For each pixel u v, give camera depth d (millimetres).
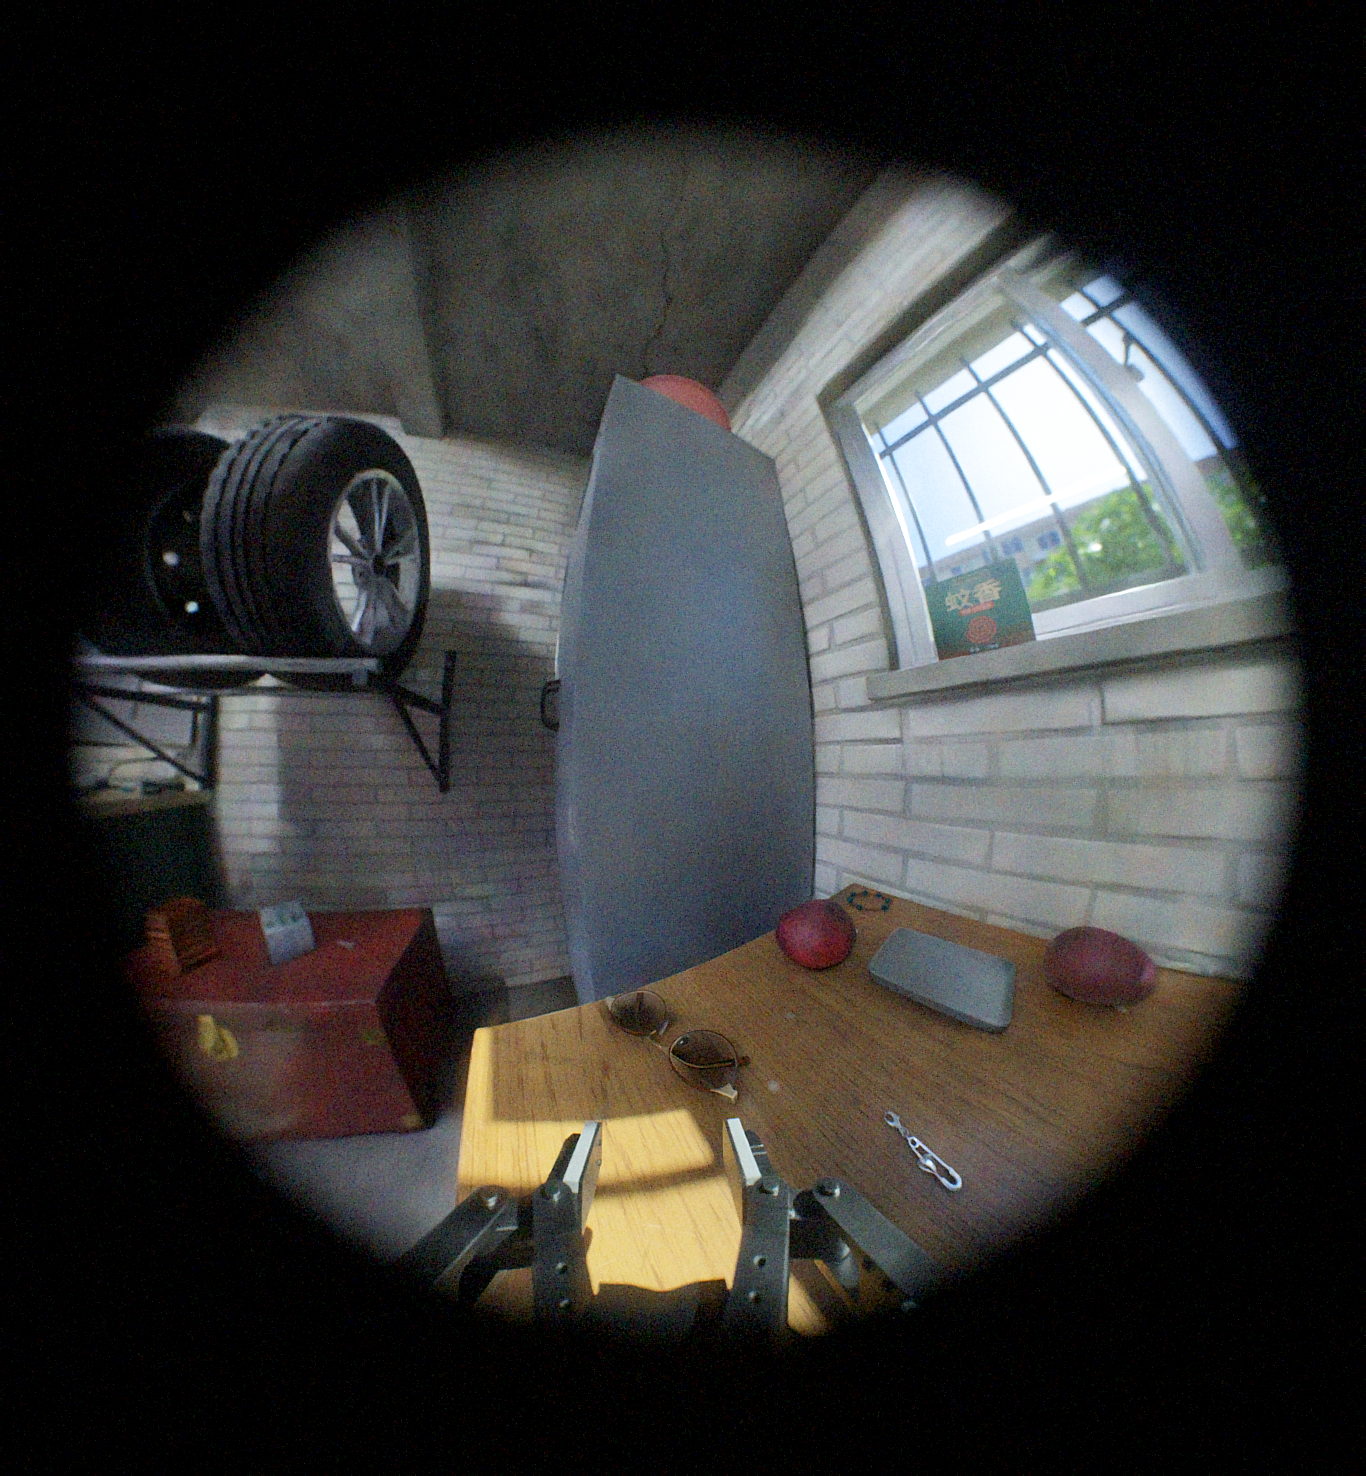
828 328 383
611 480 361
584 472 1142
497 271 325
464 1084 426
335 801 624
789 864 487
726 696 437
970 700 306
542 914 945
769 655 495
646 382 451
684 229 292
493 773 916
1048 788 220
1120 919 130
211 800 370
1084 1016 87
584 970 363
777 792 480
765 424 630
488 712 922
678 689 395
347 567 651
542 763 1011
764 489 551
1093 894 160
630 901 336
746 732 452
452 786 842
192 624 224
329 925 462
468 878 831
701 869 393
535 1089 114
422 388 557
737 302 499
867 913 322
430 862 771
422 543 655
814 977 225
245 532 175
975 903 275
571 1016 183
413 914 630
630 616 366
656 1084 128
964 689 313
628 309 517
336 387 446
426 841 773
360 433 272
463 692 880
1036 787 232
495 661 943
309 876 542
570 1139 57
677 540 414
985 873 272
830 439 462
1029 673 224
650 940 343
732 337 621
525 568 1006
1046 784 222
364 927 507
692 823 391
